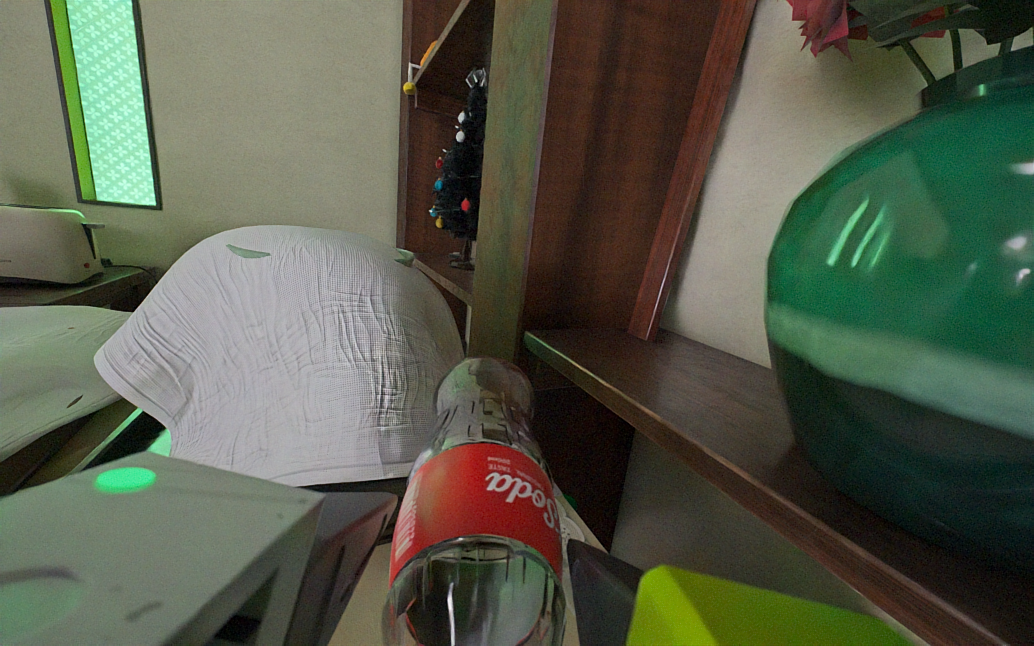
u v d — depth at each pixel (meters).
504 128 0.563
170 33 1.144
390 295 0.243
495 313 0.601
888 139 0.192
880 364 0.180
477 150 1.029
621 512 0.740
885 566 0.183
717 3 0.532
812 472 0.256
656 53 0.509
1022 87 0.163
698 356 0.496
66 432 0.319
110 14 1.131
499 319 0.587
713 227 0.555
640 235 0.581
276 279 0.232
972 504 0.171
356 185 1.469
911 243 0.165
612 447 0.682
